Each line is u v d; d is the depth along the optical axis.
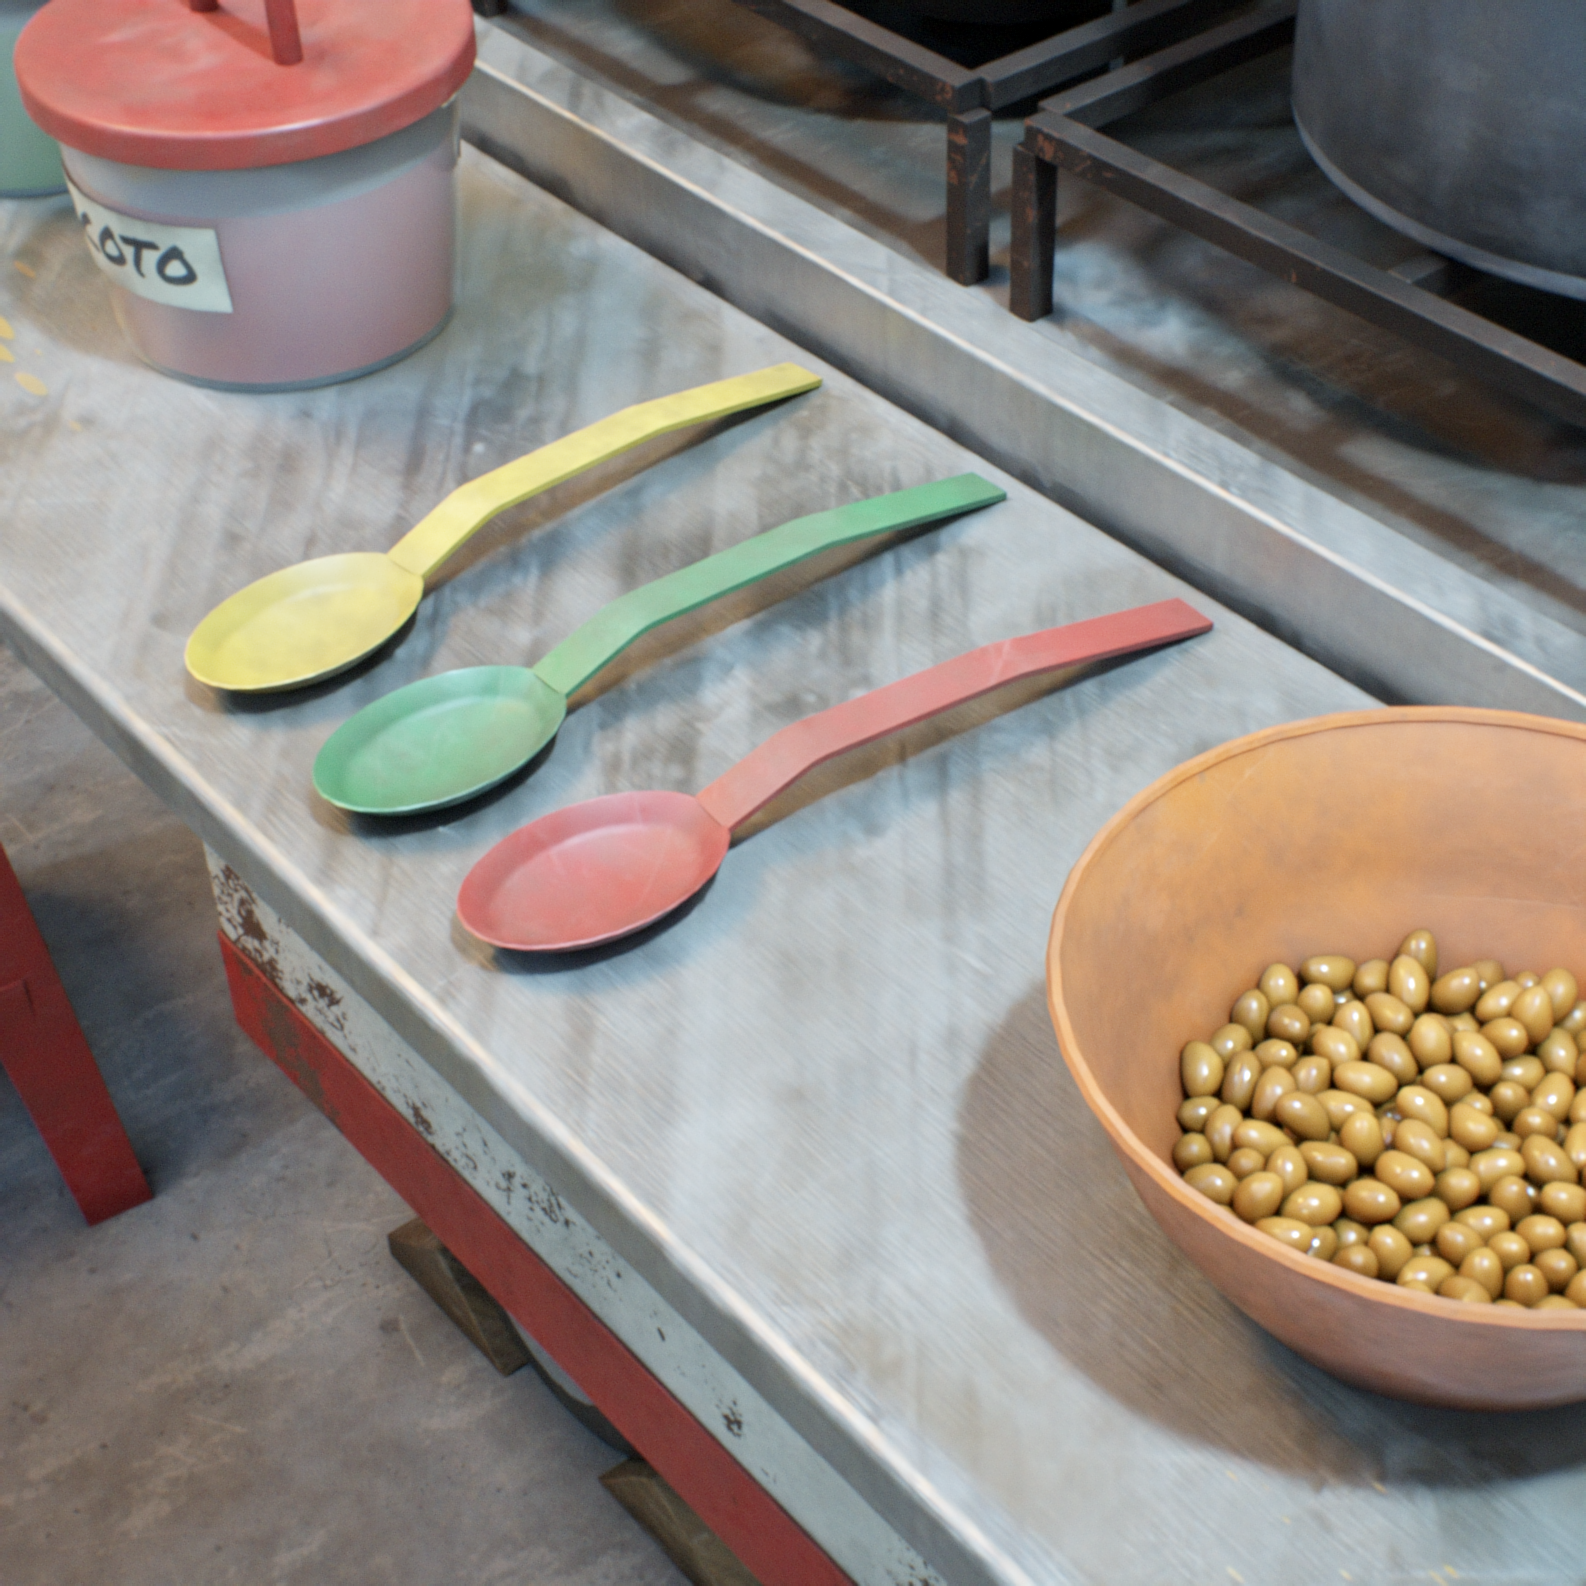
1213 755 0.527
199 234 0.722
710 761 0.630
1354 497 0.922
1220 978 0.536
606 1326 1.257
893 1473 0.481
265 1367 1.634
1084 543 0.692
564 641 0.644
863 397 0.748
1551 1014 0.525
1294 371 0.984
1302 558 0.649
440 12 0.747
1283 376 0.982
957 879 0.596
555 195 0.854
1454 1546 0.465
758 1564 1.225
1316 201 1.079
